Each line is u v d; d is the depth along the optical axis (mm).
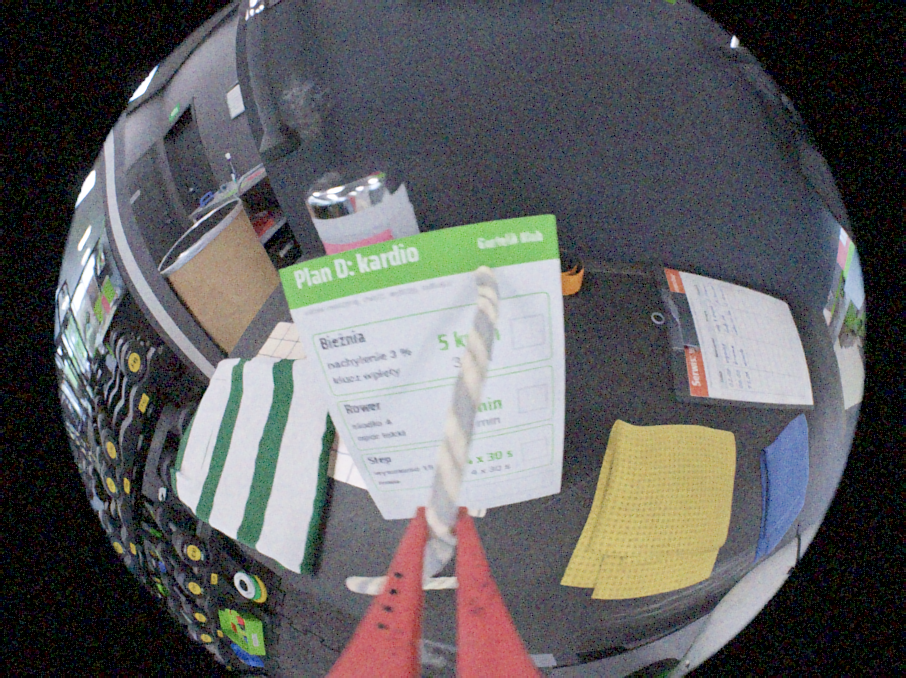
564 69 221
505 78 248
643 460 218
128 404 554
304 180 399
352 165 146
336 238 141
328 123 319
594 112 253
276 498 232
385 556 205
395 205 143
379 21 192
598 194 333
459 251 149
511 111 279
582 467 235
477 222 412
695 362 272
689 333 288
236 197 1314
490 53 224
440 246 147
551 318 166
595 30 162
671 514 182
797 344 238
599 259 406
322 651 572
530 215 384
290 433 279
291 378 316
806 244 200
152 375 603
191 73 628
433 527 87
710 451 207
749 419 215
